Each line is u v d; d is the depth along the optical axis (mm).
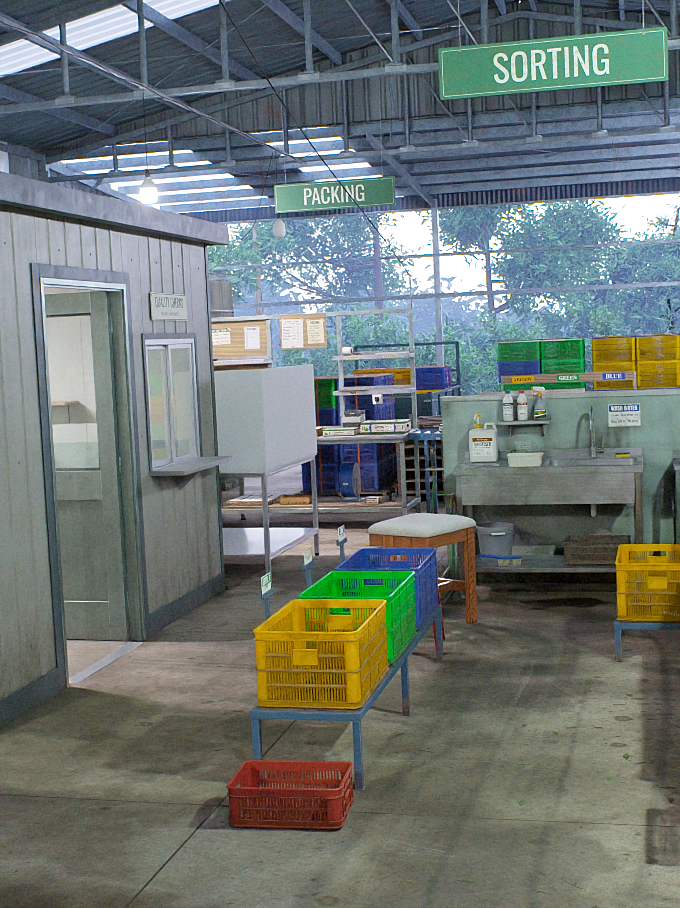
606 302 30280
